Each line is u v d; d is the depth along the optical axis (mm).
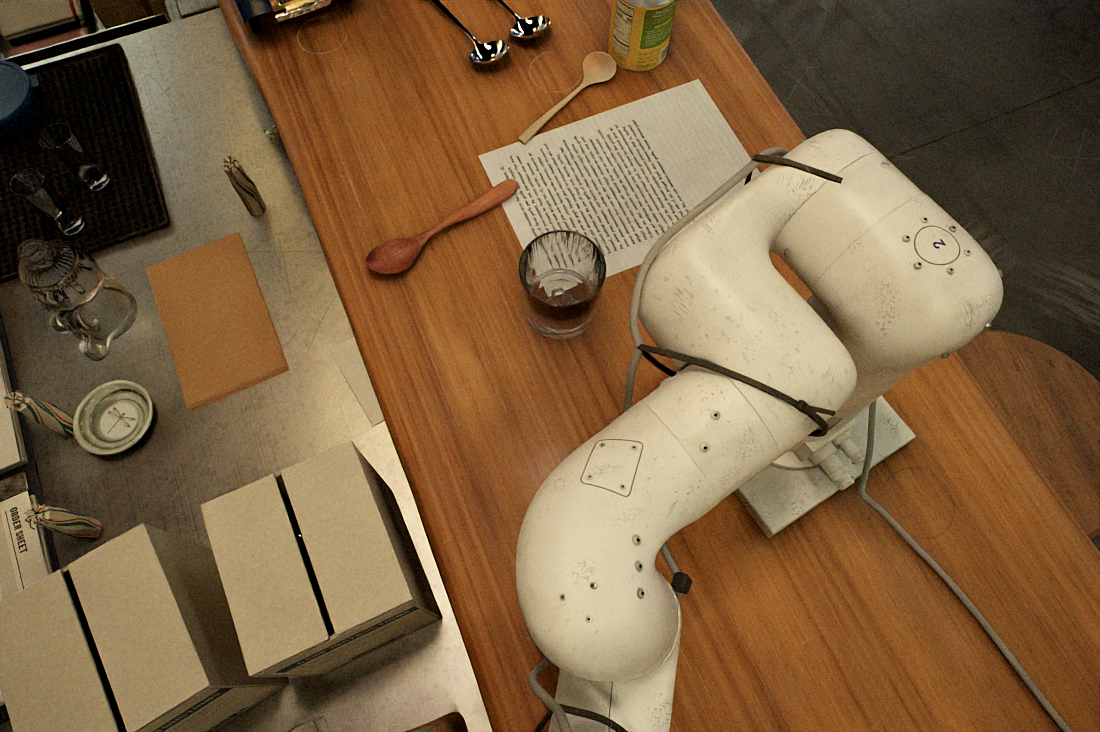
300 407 952
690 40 973
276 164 1099
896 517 732
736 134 913
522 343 809
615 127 919
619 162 899
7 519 883
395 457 926
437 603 858
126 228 1056
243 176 993
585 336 811
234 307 1003
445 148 910
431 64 962
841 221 487
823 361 469
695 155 902
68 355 984
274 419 947
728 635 692
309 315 1003
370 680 828
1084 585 706
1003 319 1988
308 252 1041
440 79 952
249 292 1012
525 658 686
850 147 499
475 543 727
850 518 732
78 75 1165
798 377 466
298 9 955
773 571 714
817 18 2408
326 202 882
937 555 718
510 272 843
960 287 460
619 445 476
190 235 1054
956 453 756
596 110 930
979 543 722
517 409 780
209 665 648
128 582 658
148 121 1133
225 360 973
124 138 1115
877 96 2283
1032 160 2185
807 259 511
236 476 919
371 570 660
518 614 701
